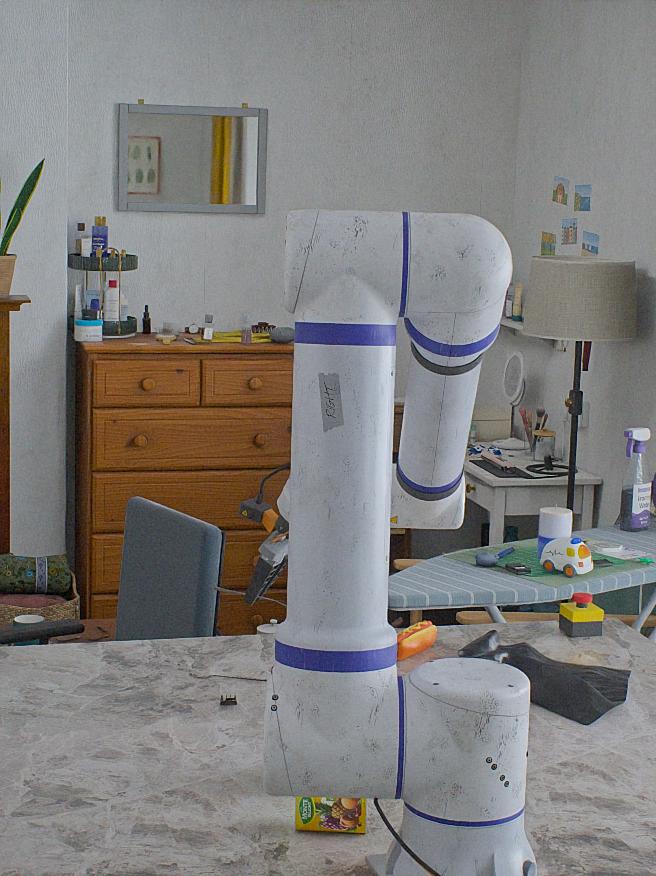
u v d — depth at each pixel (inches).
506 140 250.59
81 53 233.35
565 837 94.03
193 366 226.26
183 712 112.95
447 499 100.11
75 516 242.13
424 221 82.28
